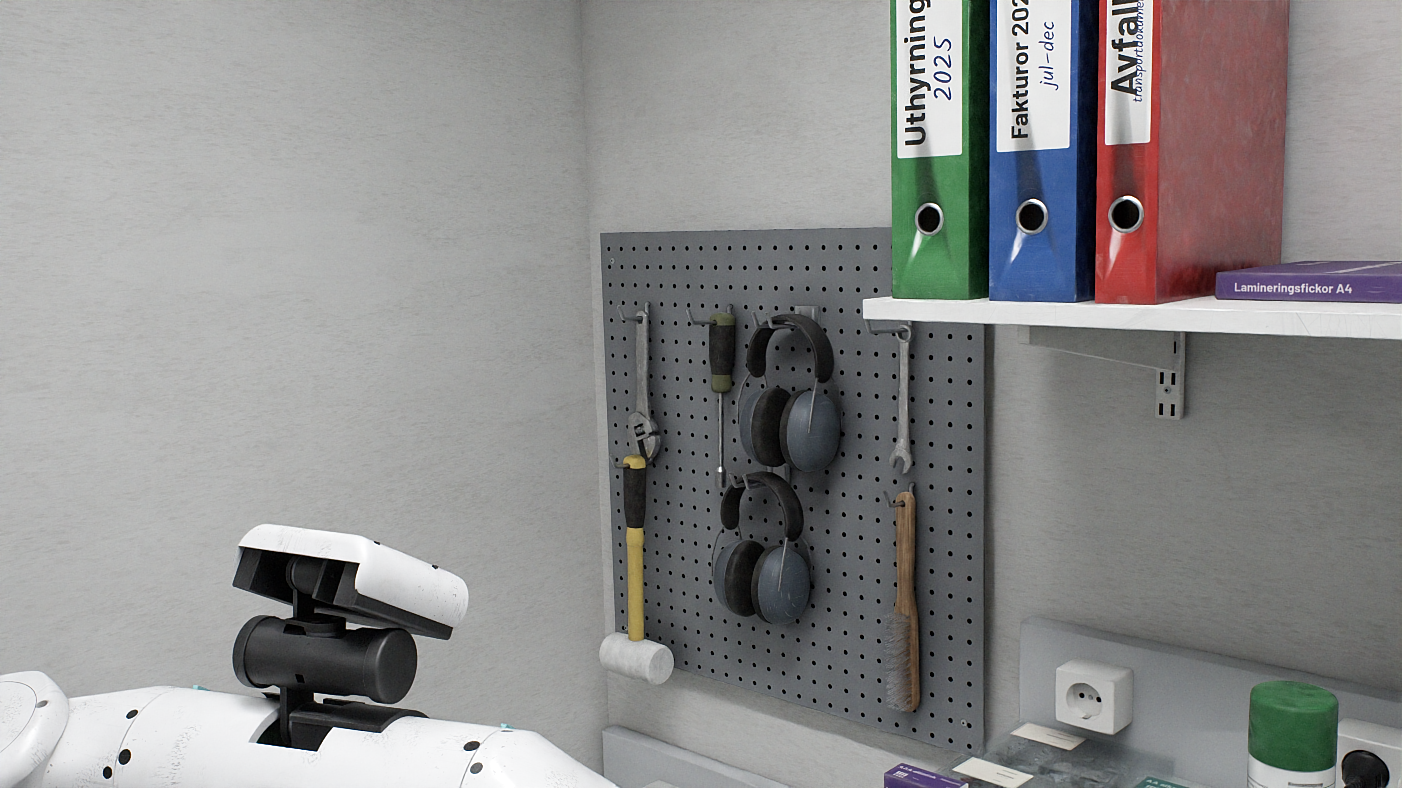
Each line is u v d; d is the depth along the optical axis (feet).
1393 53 3.736
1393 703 3.846
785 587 5.196
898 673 4.966
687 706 6.101
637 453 5.871
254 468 4.976
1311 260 3.957
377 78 5.250
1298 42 3.907
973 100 3.568
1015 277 3.513
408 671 2.670
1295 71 3.923
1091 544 4.576
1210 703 4.233
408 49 5.348
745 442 5.187
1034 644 4.655
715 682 5.953
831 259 5.100
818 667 5.403
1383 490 3.897
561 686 6.250
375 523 5.399
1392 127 3.761
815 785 5.608
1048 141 3.401
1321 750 3.261
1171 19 3.203
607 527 6.336
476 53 5.603
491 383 5.797
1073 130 3.352
